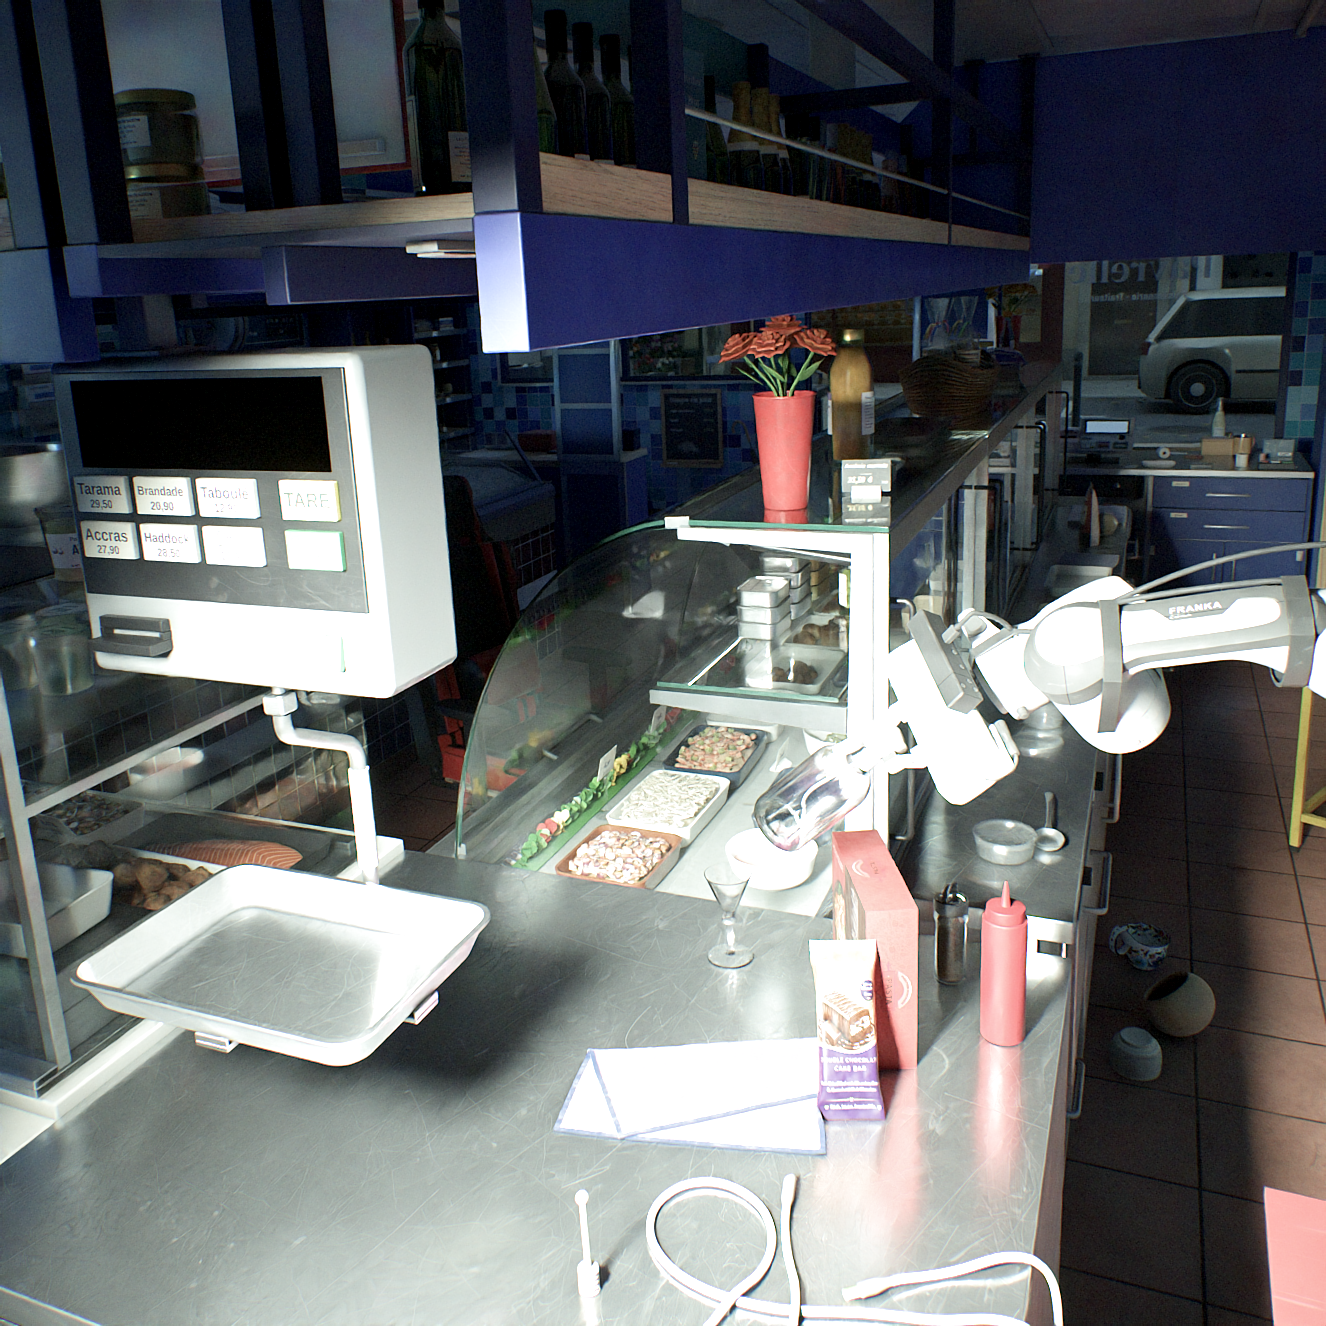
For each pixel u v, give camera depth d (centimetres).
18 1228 126.6
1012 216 416.8
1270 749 462.3
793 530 170.2
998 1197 125.0
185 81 189.9
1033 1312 123.2
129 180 130.5
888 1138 134.2
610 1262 118.8
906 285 218.5
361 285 104.5
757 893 195.1
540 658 583.4
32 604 196.6
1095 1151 256.9
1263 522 557.8
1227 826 401.2
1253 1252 229.1
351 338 843.7
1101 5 328.9
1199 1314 216.1
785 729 276.5
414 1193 129.1
